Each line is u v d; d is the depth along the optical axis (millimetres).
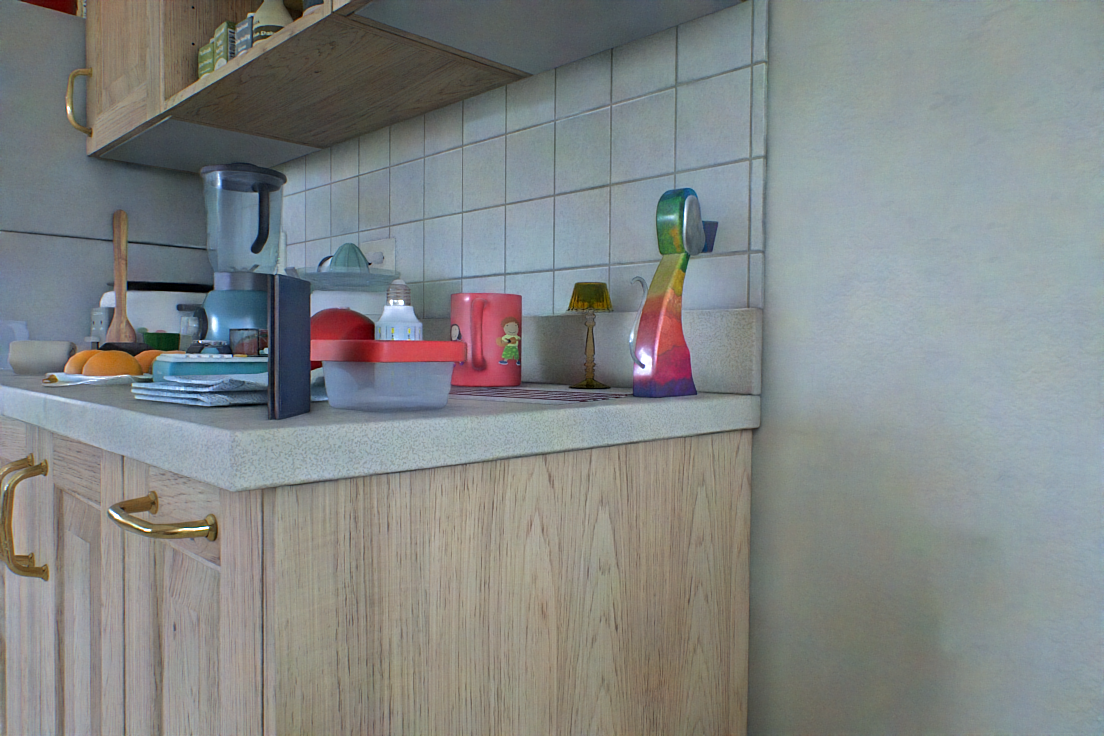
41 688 986
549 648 698
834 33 849
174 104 1339
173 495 650
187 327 1387
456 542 623
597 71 1082
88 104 1702
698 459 850
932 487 783
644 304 841
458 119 1303
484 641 645
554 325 1130
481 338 987
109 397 776
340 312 873
